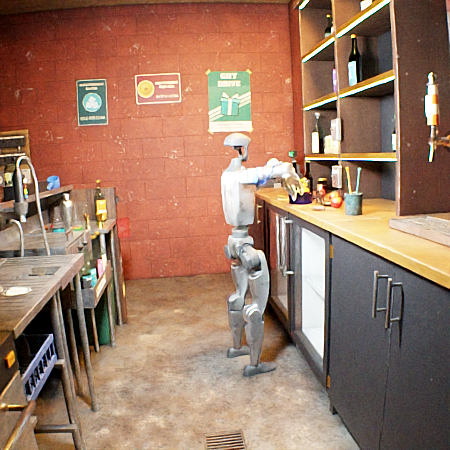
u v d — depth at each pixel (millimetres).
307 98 2812
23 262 1662
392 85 1847
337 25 2137
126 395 1985
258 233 3148
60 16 3570
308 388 1980
